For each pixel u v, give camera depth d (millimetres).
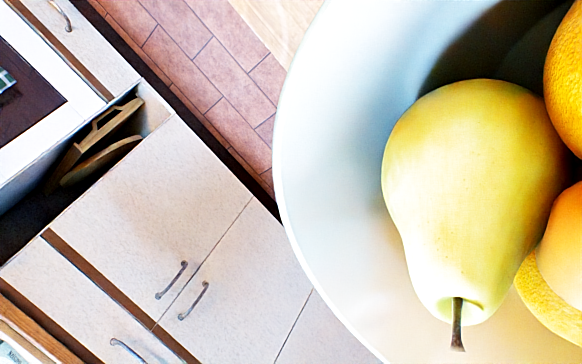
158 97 1623
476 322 148
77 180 1721
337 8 131
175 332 1411
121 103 1728
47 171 1699
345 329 1807
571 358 234
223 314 1521
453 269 142
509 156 153
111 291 1336
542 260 153
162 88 1714
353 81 175
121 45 1667
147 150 1535
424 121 169
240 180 1798
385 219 233
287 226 202
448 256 144
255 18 264
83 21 1540
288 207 197
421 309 242
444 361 240
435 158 160
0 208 1570
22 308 1199
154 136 1566
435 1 162
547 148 158
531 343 240
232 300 1555
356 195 219
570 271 143
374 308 235
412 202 162
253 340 1558
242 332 1542
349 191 216
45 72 1416
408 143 170
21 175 1358
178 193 1554
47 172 1721
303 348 1666
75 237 1325
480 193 150
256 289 1622
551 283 152
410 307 241
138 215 1451
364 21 146
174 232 1504
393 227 237
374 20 149
